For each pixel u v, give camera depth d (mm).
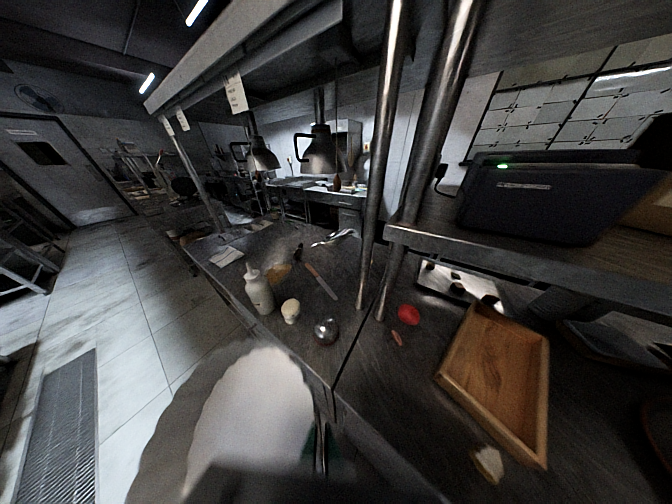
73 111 2973
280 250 843
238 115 642
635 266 167
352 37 262
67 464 740
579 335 383
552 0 208
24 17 1761
